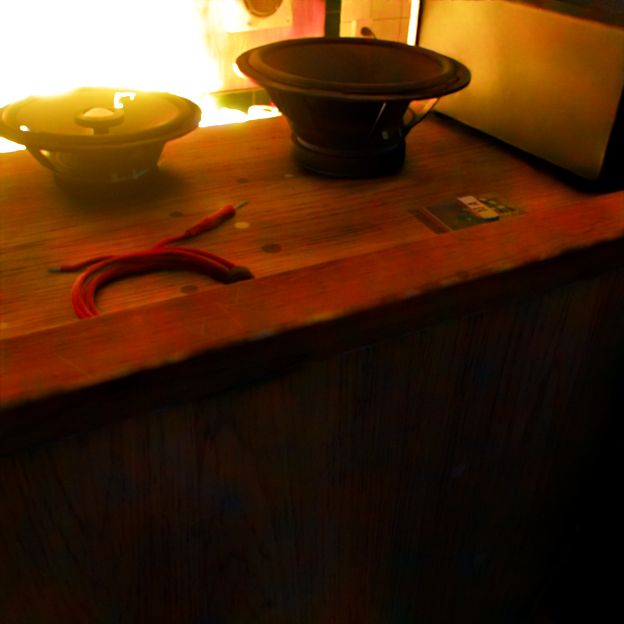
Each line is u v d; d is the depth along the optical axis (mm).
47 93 612
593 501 607
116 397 320
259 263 504
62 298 456
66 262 494
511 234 445
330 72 683
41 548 351
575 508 645
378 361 406
